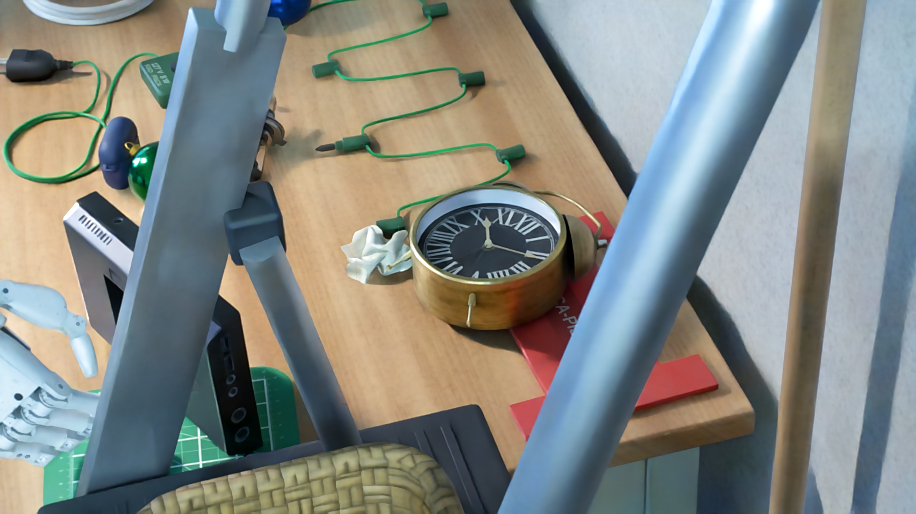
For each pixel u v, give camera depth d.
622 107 1.509
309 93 1.591
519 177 1.479
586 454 0.487
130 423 0.989
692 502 1.344
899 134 1.003
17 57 1.621
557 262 1.309
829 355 1.175
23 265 1.421
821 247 1.044
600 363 0.470
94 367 1.176
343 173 1.496
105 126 1.558
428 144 1.522
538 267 1.293
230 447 1.220
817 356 1.105
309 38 1.662
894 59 0.990
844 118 0.986
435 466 0.912
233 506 0.919
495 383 1.288
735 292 1.328
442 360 1.310
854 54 0.959
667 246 0.447
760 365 1.310
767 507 1.365
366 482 0.933
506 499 0.511
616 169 1.567
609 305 0.462
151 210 0.907
